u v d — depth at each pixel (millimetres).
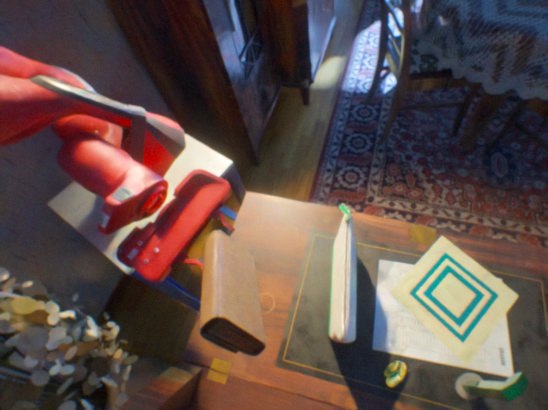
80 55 1210
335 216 906
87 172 517
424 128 2070
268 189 1906
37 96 485
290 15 1689
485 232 1679
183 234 528
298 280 816
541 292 767
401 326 745
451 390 676
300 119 2185
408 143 2015
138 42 1362
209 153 1080
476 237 849
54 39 1107
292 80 2063
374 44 2550
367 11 2794
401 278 803
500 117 2080
